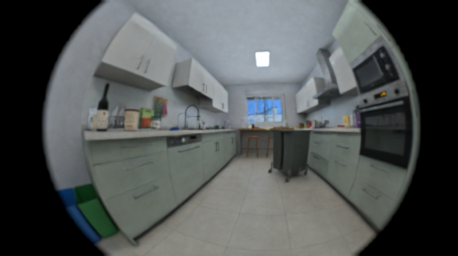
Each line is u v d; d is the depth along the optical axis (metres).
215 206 0.983
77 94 0.287
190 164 1.132
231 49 1.885
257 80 3.492
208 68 2.671
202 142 1.421
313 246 0.264
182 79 1.516
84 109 0.387
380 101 0.317
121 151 0.437
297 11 0.697
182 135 1.036
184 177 1.003
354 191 0.513
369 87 0.408
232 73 3.021
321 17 0.628
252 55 2.086
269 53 1.950
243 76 3.221
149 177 0.608
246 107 3.874
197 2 0.667
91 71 0.367
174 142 0.920
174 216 0.724
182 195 0.918
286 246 0.360
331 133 1.173
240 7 0.812
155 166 0.683
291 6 0.636
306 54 1.723
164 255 0.236
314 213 0.644
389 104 0.212
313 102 2.112
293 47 1.600
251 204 1.013
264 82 3.631
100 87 0.518
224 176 1.854
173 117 1.648
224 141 2.295
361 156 0.561
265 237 0.504
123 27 0.336
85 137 0.211
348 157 0.764
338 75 1.043
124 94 0.815
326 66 1.390
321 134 1.468
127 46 0.484
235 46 1.783
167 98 1.496
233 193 1.276
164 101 1.419
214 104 2.429
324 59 1.374
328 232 0.333
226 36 1.479
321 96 1.670
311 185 1.209
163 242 0.364
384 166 0.248
